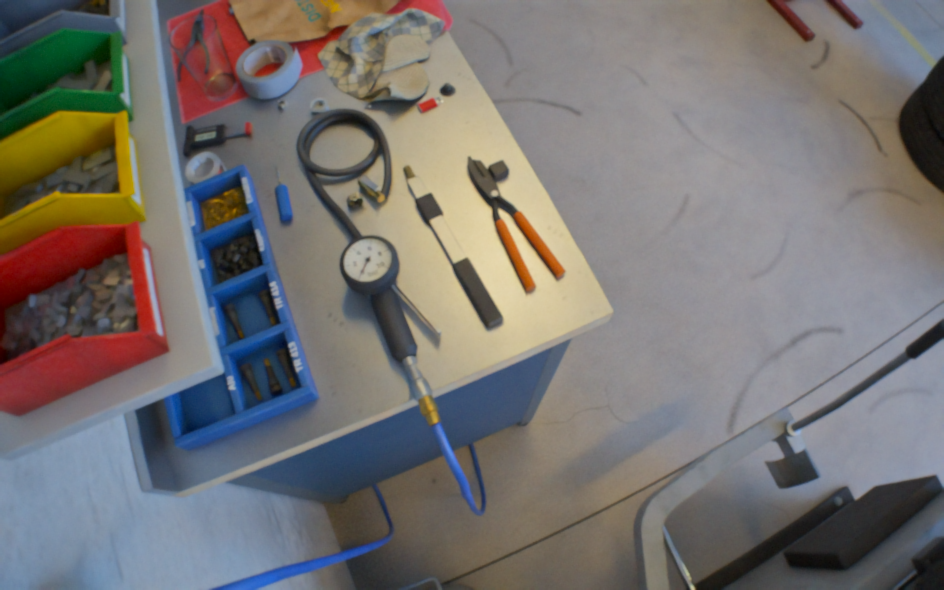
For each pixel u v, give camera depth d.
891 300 1.790
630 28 2.293
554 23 2.294
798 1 2.438
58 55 0.501
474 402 1.040
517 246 0.844
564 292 0.815
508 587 1.443
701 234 1.884
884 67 2.277
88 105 0.474
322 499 1.344
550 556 1.477
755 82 2.187
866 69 2.262
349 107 0.951
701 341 1.730
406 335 0.750
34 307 0.411
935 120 1.853
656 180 1.970
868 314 1.768
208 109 0.954
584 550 1.483
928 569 0.791
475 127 0.933
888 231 1.906
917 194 1.981
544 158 2.000
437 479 1.562
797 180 1.987
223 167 0.886
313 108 0.941
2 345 0.393
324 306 0.803
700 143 2.043
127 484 0.603
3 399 0.362
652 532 1.168
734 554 1.468
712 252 1.857
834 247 1.873
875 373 0.976
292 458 0.853
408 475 1.566
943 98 1.787
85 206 0.418
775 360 1.704
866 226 1.912
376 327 0.791
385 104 0.953
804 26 2.302
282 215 0.842
